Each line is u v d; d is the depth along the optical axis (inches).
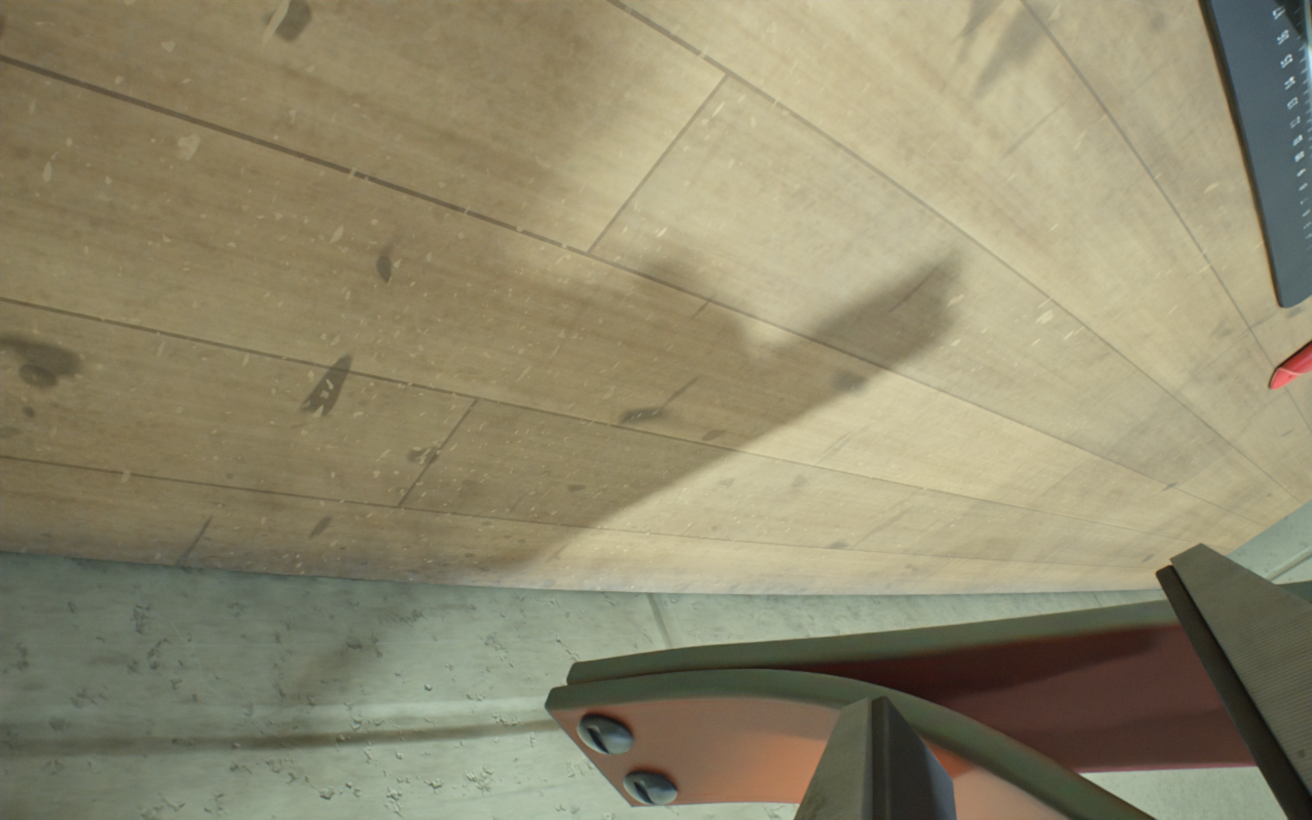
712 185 5.61
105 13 3.41
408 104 4.39
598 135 4.98
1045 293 8.22
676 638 11.01
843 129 5.55
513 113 4.66
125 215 4.28
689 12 4.47
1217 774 20.78
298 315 5.32
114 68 3.63
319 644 7.74
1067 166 6.64
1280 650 2.12
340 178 4.61
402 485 7.24
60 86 3.59
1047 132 6.21
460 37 4.17
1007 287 7.88
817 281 6.83
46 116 3.67
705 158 5.39
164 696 6.43
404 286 5.44
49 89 3.58
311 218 4.76
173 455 5.95
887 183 6.13
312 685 7.40
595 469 8.07
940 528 13.03
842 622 13.81
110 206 4.20
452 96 4.44
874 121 5.58
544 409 7.03
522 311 6.01
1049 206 7.02
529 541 8.81
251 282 4.97
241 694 6.89
